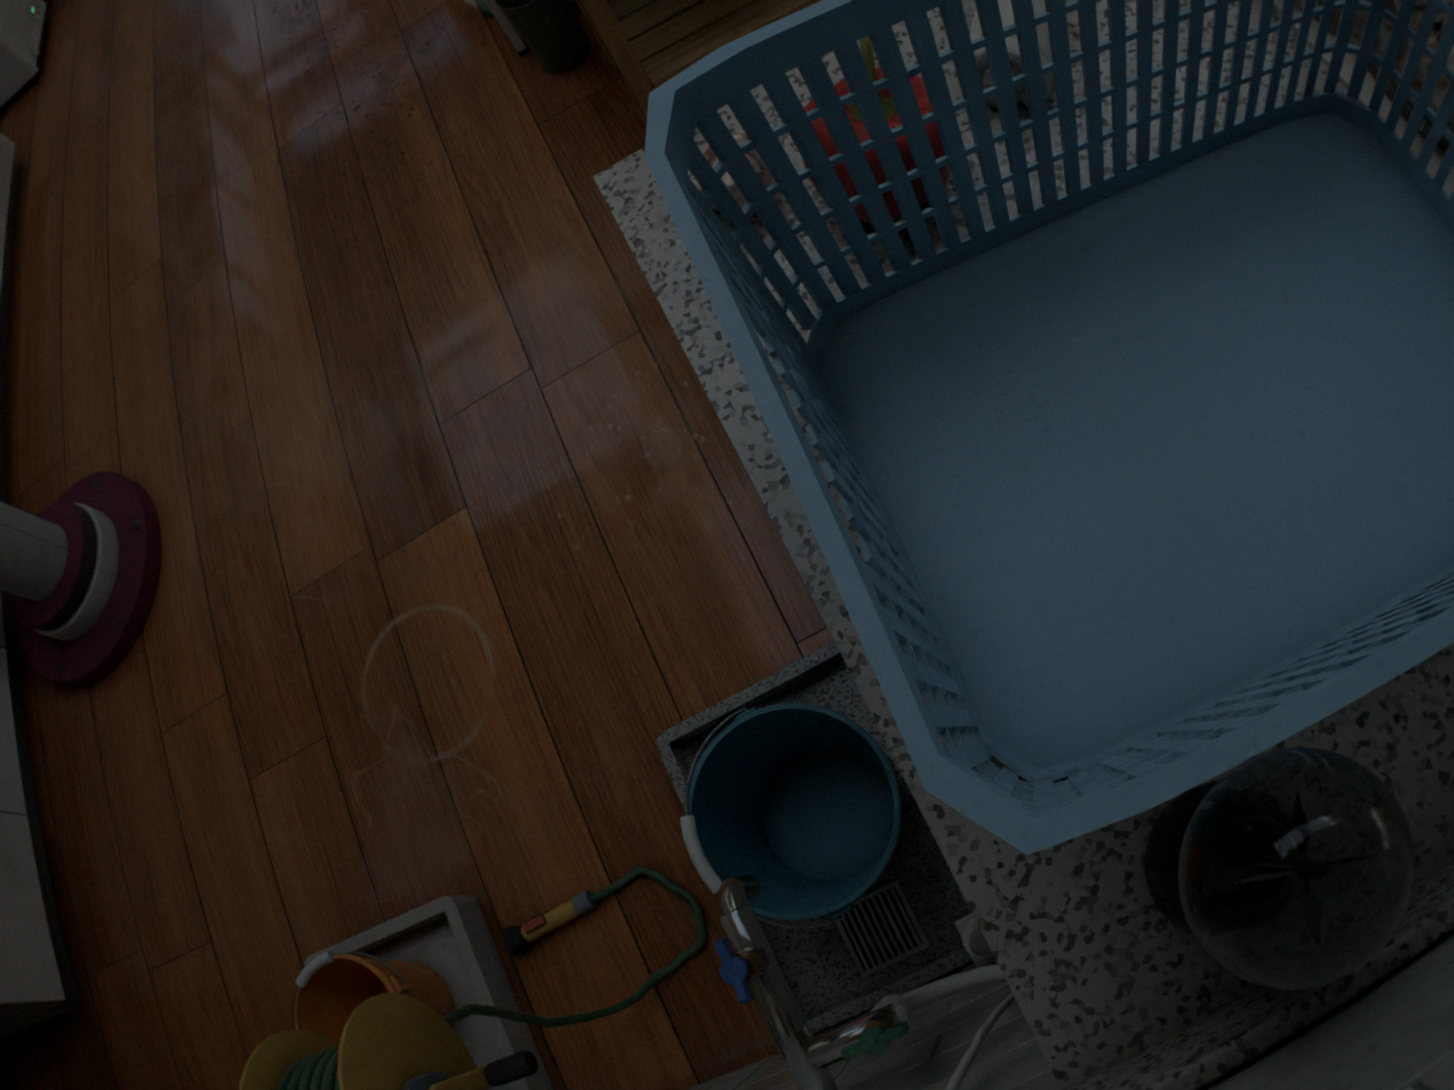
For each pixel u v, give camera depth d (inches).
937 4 13.95
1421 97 15.98
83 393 81.48
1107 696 16.44
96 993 61.35
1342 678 8.99
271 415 72.20
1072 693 16.63
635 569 59.31
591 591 59.69
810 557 18.95
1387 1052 9.47
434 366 68.65
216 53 93.79
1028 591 17.40
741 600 56.87
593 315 65.98
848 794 50.30
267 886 59.86
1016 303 19.15
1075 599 17.11
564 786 56.36
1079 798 10.04
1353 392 16.66
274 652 65.23
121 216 88.96
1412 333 16.60
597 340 65.23
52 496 78.55
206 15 98.06
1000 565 17.68
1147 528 17.11
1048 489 17.85
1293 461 16.65
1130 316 18.40
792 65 14.25
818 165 16.33
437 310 70.27
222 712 65.10
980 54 19.67
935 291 19.72
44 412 82.89
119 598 69.22
